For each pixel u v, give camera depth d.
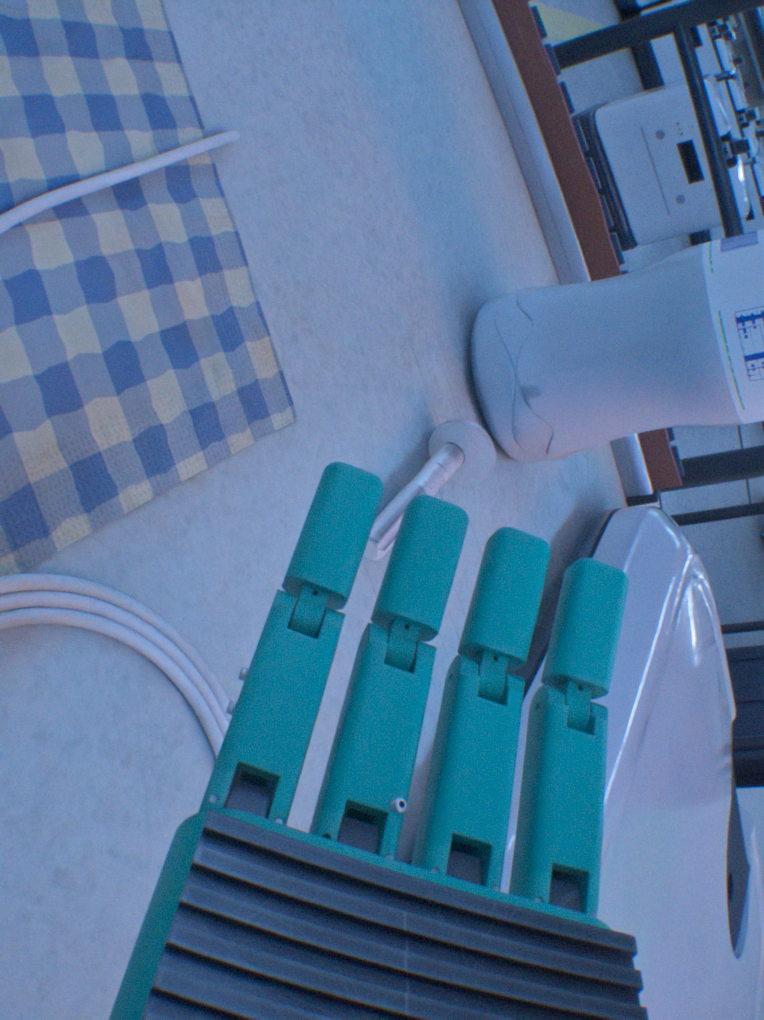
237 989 0.098
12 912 0.179
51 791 0.196
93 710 0.212
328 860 0.120
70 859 0.197
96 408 0.226
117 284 0.237
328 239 0.343
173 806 0.230
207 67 0.287
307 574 0.171
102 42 0.241
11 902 0.180
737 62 5.758
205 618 0.253
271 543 0.285
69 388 0.219
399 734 0.155
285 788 0.141
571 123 0.549
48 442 0.211
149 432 0.242
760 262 0.359
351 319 0.349
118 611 0.220
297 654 0.160
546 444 0.438
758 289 0.356
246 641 0.267
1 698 0.189
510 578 0.181
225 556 0.265
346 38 0.383
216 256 0.277
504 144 0.554
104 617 0.218
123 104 0.246
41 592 0.200
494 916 0.122
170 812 0.229
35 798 0.192
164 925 0.108
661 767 0.425
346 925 0.113
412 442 0.379
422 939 0.115
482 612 0.177
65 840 0.197
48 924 0.187
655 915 0.379
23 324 0.207
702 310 0.370
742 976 0.550
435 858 0.142
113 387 0.233
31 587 0.197
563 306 0.417
